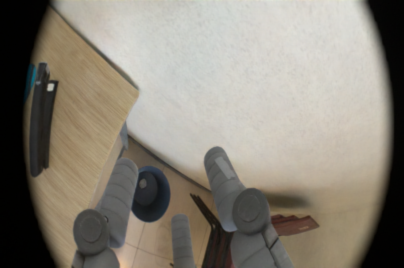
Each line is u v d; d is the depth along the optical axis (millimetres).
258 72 175
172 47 195
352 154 185
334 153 215
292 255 683
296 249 683
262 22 125
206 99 262
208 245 635
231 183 54
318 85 142
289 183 423
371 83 83
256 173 453
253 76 184
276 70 161
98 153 214
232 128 302
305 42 115
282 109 204
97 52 260
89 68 221
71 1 139
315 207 571
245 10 123
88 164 195
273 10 110
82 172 182
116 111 256
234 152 390
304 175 339
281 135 253
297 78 153
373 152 141
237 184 54
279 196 586
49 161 131
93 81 226
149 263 728
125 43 215
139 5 150
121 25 183
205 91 246
